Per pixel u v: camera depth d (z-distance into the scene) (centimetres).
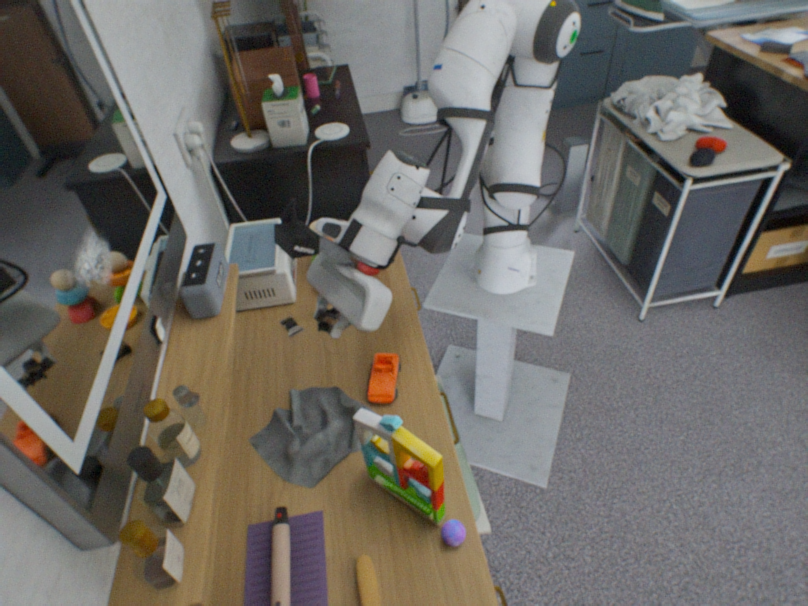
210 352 87.9
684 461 165.7
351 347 109.3
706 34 198.7
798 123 169.3
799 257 213.5
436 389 99.8
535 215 269.7
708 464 164.4
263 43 161.9
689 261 195.0
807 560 142.7
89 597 57.4
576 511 156.4
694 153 166.3
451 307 135.5
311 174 145.2
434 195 90.9
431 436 92.4
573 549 148.6
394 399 98.8
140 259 76.3
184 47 136.9
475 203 281.9
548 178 295.2
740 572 141.5
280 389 102.5
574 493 160.5
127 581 61.8
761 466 162.8
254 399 101.2
